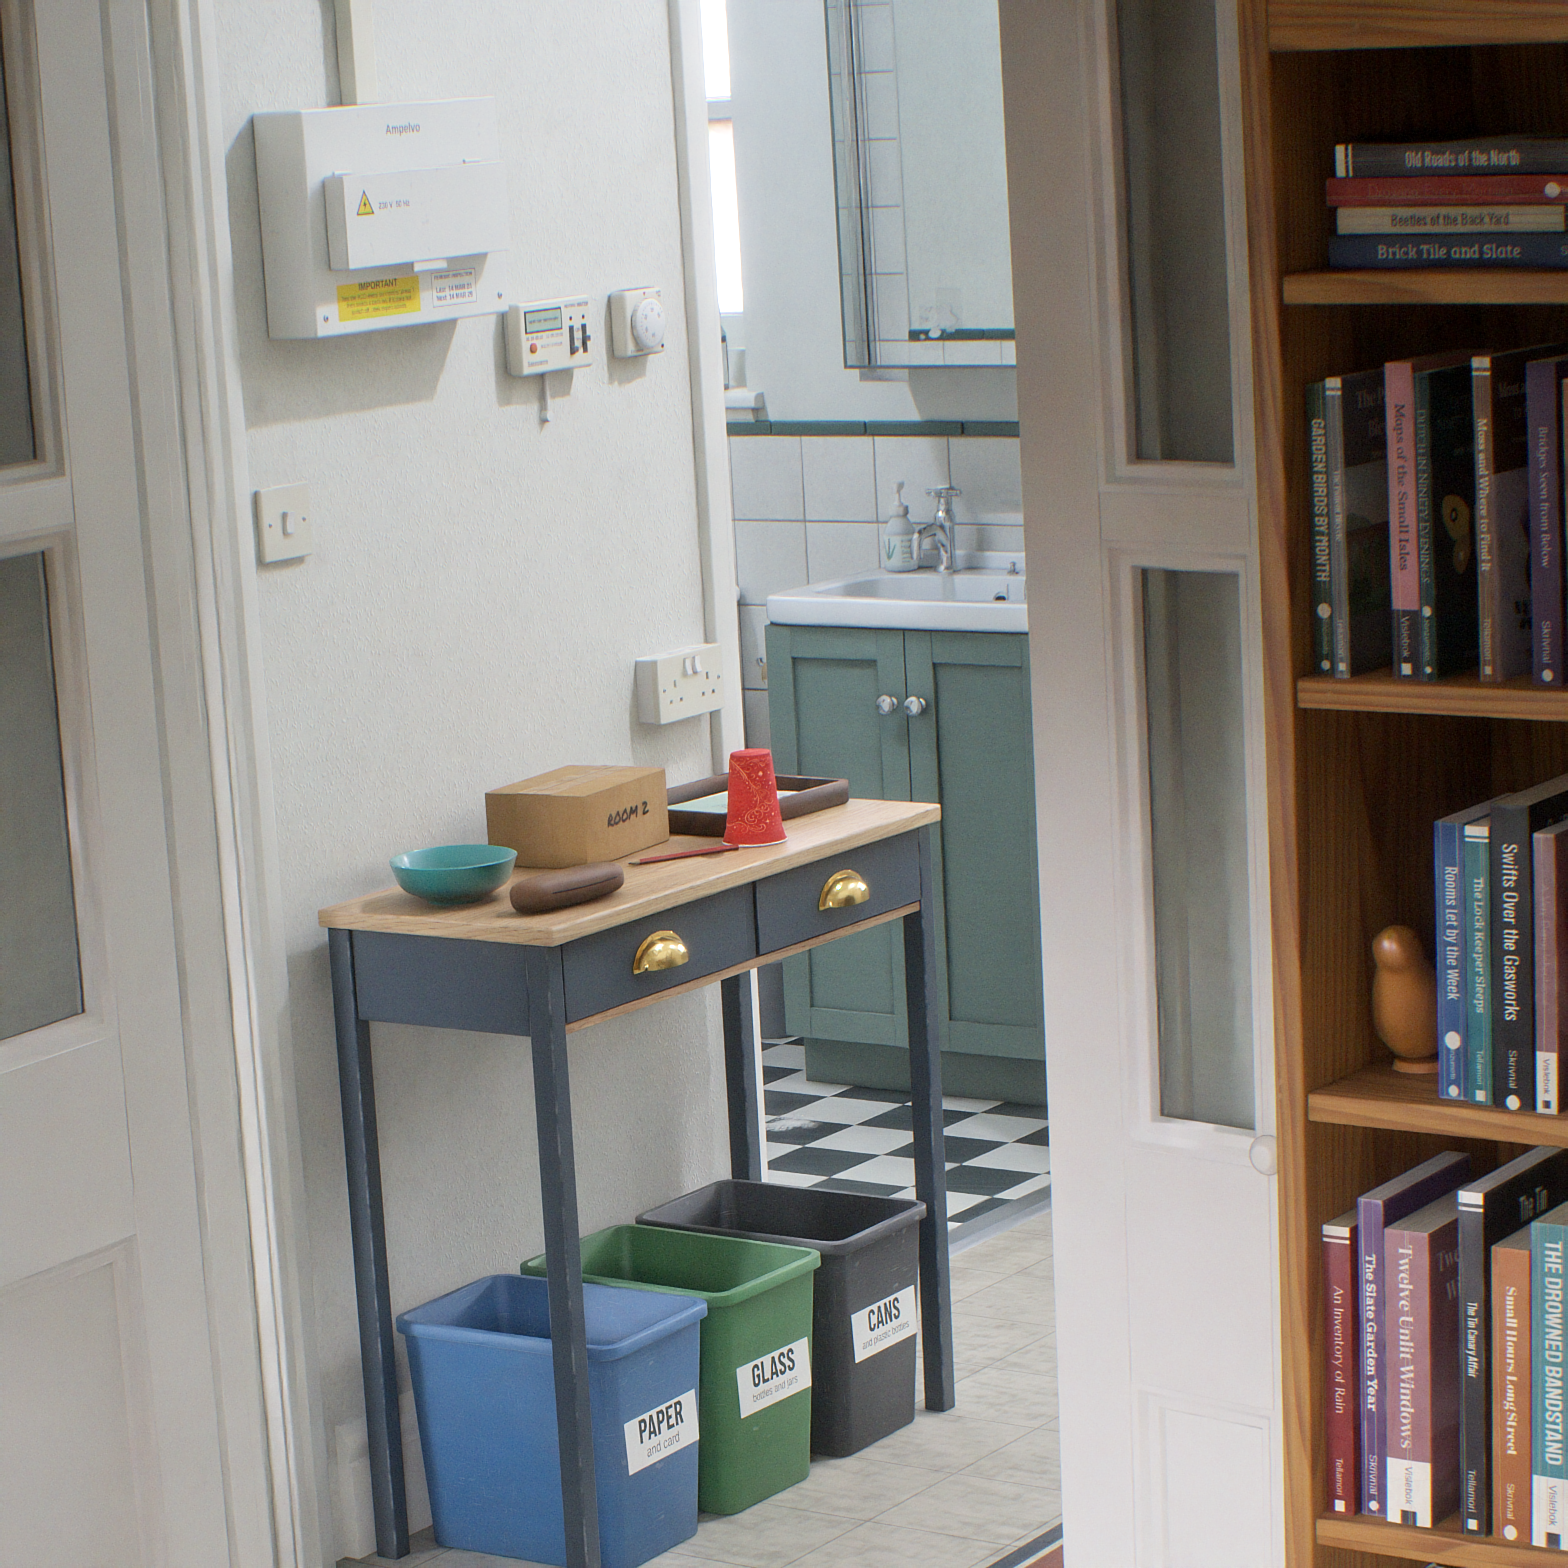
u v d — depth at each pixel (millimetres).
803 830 5420
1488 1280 2797
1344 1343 2866
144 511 3792
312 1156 5202
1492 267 2663
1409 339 2841
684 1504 5292
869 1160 7012
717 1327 5309
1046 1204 6686
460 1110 5421
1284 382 2708
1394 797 2885
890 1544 5247
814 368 7644
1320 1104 2819
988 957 7224
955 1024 7287
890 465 7590
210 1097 3936
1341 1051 2859
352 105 5027
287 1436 5216
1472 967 2746
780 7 7500
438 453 5253
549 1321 5406
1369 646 2761
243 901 5051
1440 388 2676
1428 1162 2918
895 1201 5663
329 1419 5278
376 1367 5247
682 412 5642
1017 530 7469
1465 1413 2822
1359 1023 2876
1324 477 2731
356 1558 5319
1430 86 2834
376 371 5145
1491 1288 2793
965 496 7514
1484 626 2691
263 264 4964
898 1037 7362
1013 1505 5355
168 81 4817
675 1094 5786
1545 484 2640
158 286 3784
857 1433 5584
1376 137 2779
